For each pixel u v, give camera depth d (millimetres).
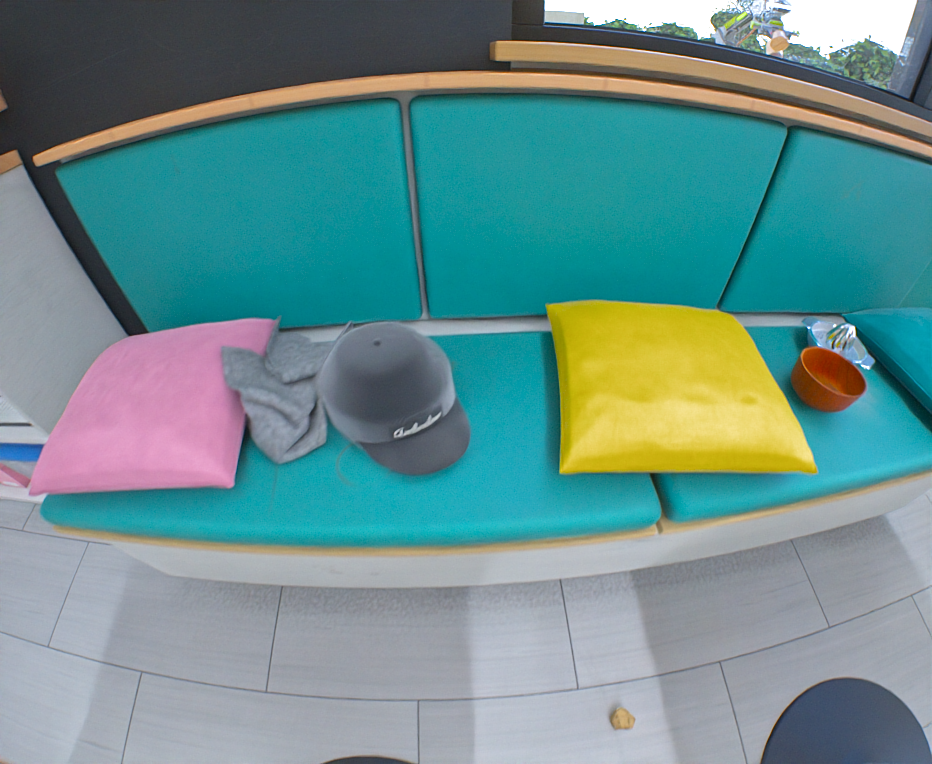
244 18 399
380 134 491
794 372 542
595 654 673
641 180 550
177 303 675
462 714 602
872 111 426
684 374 458
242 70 452
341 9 408
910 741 407
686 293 716
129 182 493
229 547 458
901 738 417
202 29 399
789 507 469
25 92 396
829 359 546
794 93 428
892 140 442
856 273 672
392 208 577
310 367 573
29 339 528
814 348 545
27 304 522
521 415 551
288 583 703
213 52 426
